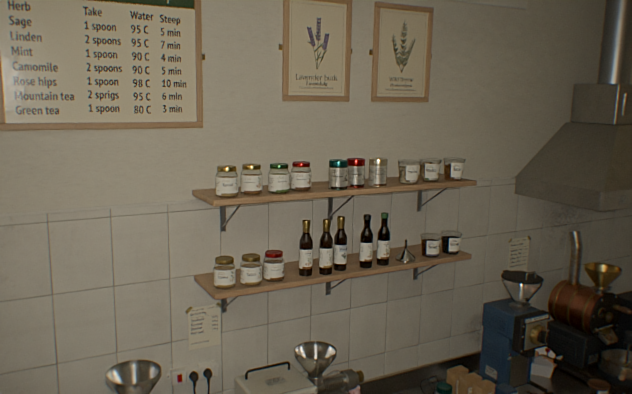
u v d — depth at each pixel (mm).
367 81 2511
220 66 2190
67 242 2035
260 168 2137
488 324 2889
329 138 2469
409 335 2879
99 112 2004
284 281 2225
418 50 2602
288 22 2271
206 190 2204
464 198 2899
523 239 3155
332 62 2405
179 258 2241
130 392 1886
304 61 2343
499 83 2880
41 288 2020
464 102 2793
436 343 2977
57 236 2016
